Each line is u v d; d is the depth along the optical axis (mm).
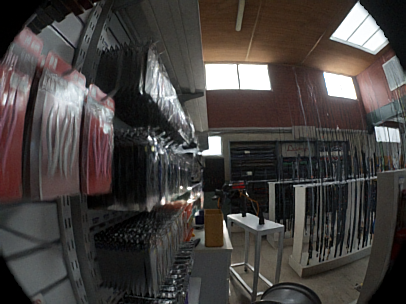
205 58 5344
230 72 5537
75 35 343
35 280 204
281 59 5159
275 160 4921
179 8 595
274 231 1706
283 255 2849
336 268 1923
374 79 4181
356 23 2801
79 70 384
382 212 419
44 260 247
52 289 239
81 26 356
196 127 2485
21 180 108
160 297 543
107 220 539
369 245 1967
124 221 648
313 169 4808
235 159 5116
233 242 3873
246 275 2332
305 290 1010
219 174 5184
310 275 1968
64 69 157
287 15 3227
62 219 321
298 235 2301
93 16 379
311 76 5324
